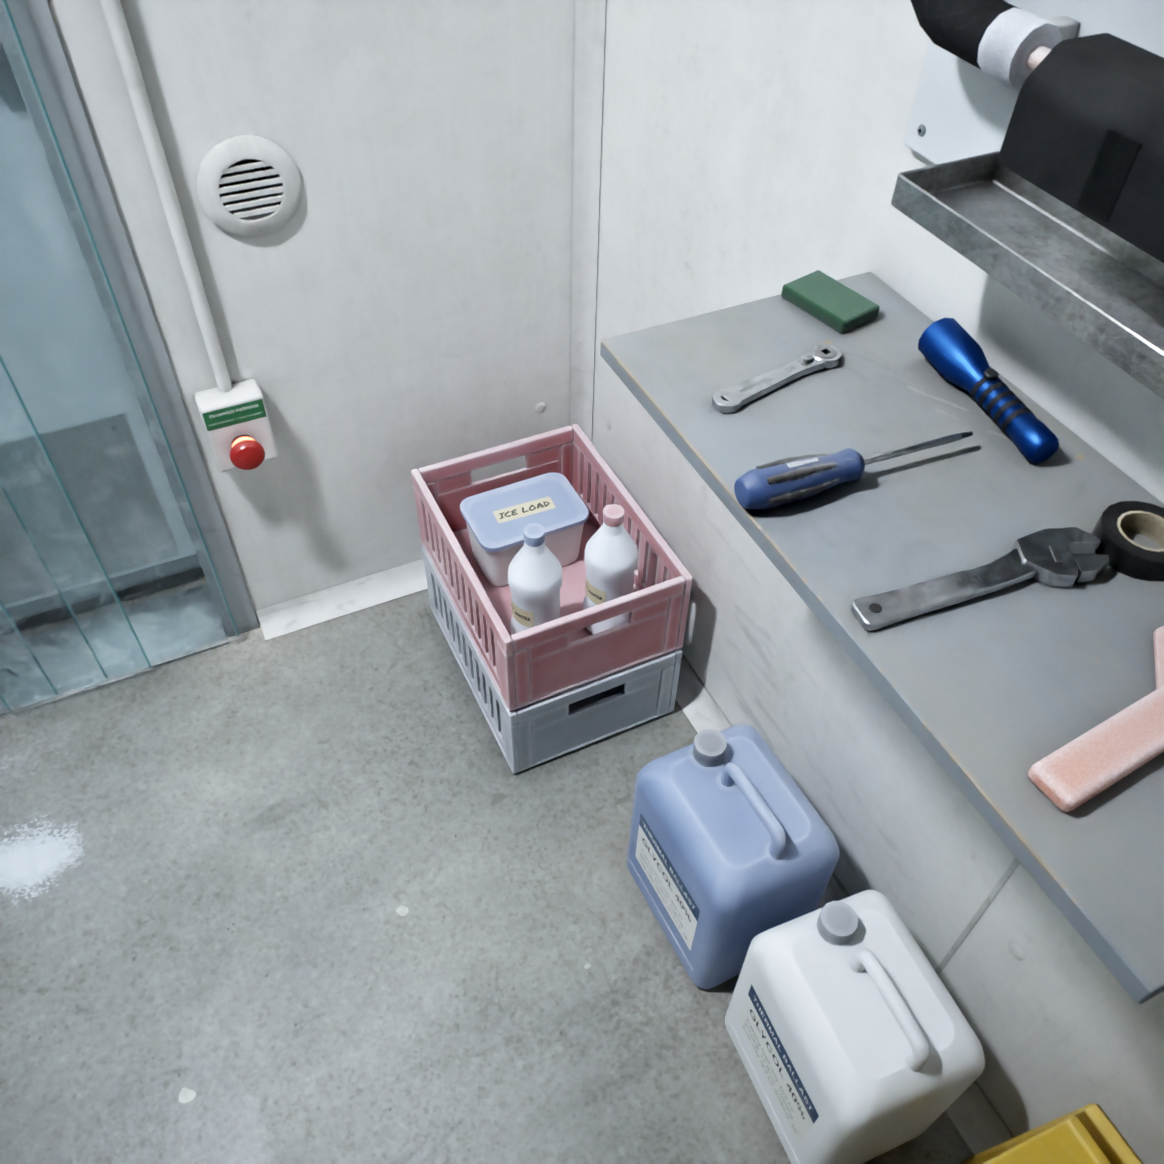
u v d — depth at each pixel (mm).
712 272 1262
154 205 1254
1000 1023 1186
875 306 913
